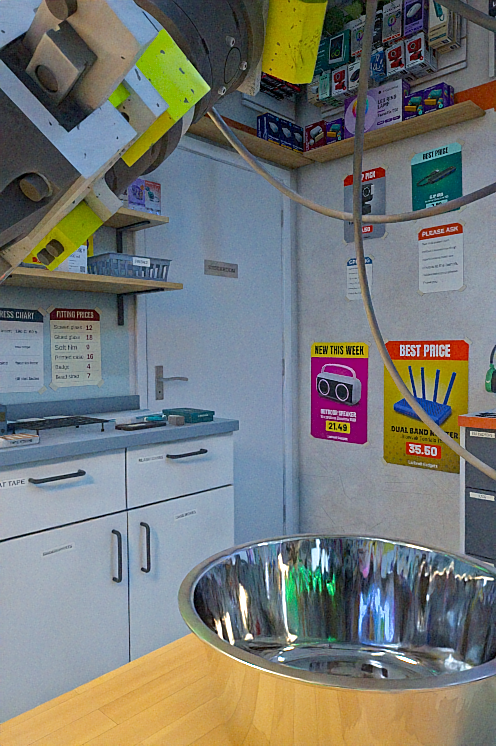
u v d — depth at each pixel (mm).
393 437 2782
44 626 1510
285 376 3091
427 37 2473
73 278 1848
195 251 2630
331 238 3000
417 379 2685
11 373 2018
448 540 2608
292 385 3151
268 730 321
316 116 3041
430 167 2606
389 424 2796
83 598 1592
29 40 126
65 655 1556
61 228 190
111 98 146
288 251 3084
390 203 2755
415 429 2700
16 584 1454
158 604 1782
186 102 161
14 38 123
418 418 2688
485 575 425
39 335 2090
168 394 2531
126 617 1697
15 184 128
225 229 2765
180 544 1842
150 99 151
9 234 137
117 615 1674
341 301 2969
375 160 2804
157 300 2478
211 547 1940
